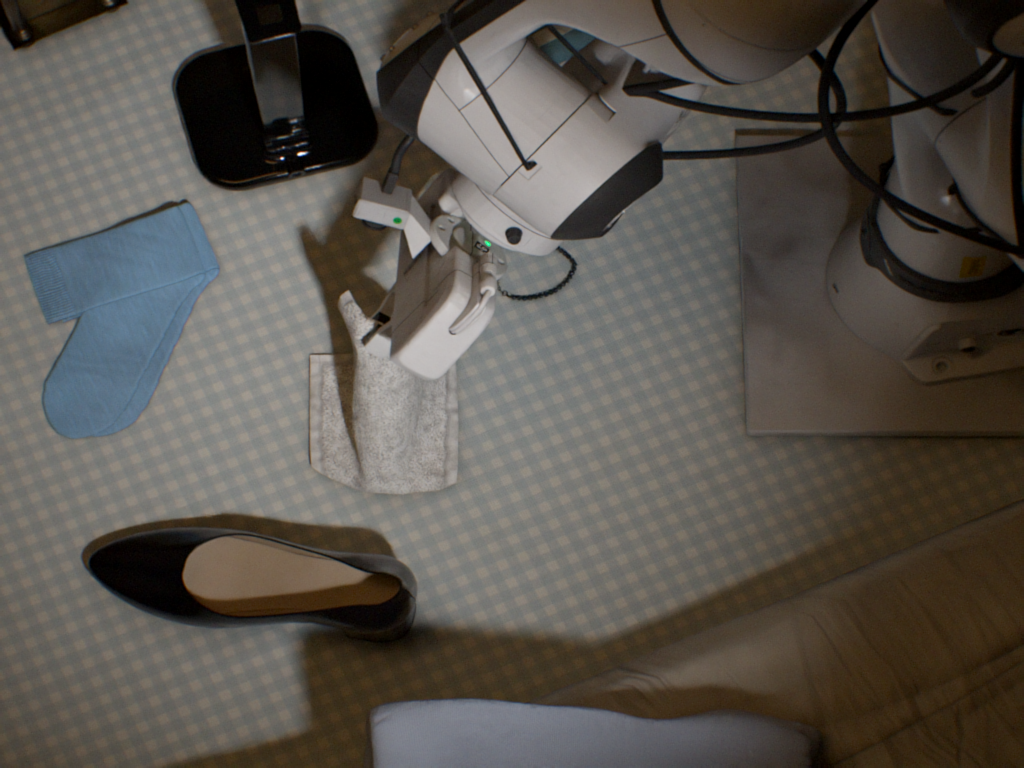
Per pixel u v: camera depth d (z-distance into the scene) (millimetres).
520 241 1549
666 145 1840
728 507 1739
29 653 1695
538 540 1730
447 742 1478
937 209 1557
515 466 1750
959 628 1568
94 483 1741
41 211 1815
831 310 1778
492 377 1773
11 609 1707
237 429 1757
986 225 1449
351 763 1673
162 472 1744
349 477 1735
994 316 1693
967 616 1572
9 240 1807
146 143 1836
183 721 1681
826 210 1806
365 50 1866
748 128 1845
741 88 1859
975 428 1747
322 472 1740
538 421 1762
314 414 1757
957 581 1584
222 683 1692
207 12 1875
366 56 1865
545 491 1744
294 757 1674
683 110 1492
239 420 1759
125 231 1801
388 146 1835
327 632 1706
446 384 1763
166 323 1780
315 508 1737
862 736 1548
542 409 1765
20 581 1714
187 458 1748
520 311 1791
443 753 1477
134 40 1864
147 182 1825
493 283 1521
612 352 1781
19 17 1814
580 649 1703
